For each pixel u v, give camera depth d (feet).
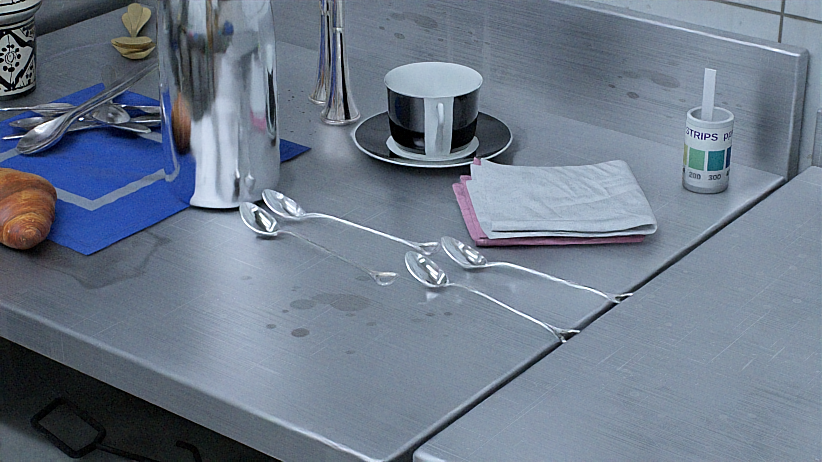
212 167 4.170
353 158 4.536
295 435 3.359
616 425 3.254
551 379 3.406
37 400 5.711
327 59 4.834
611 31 4.610
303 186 4.375
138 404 5.688
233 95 4.099
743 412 3.295
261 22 4.086
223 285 3.888
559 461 3.144
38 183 4.107
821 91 4.372
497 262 3.922
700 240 4.112
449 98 4.396
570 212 4.165
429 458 3.160
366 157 4.542
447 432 3.232
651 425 3.254
